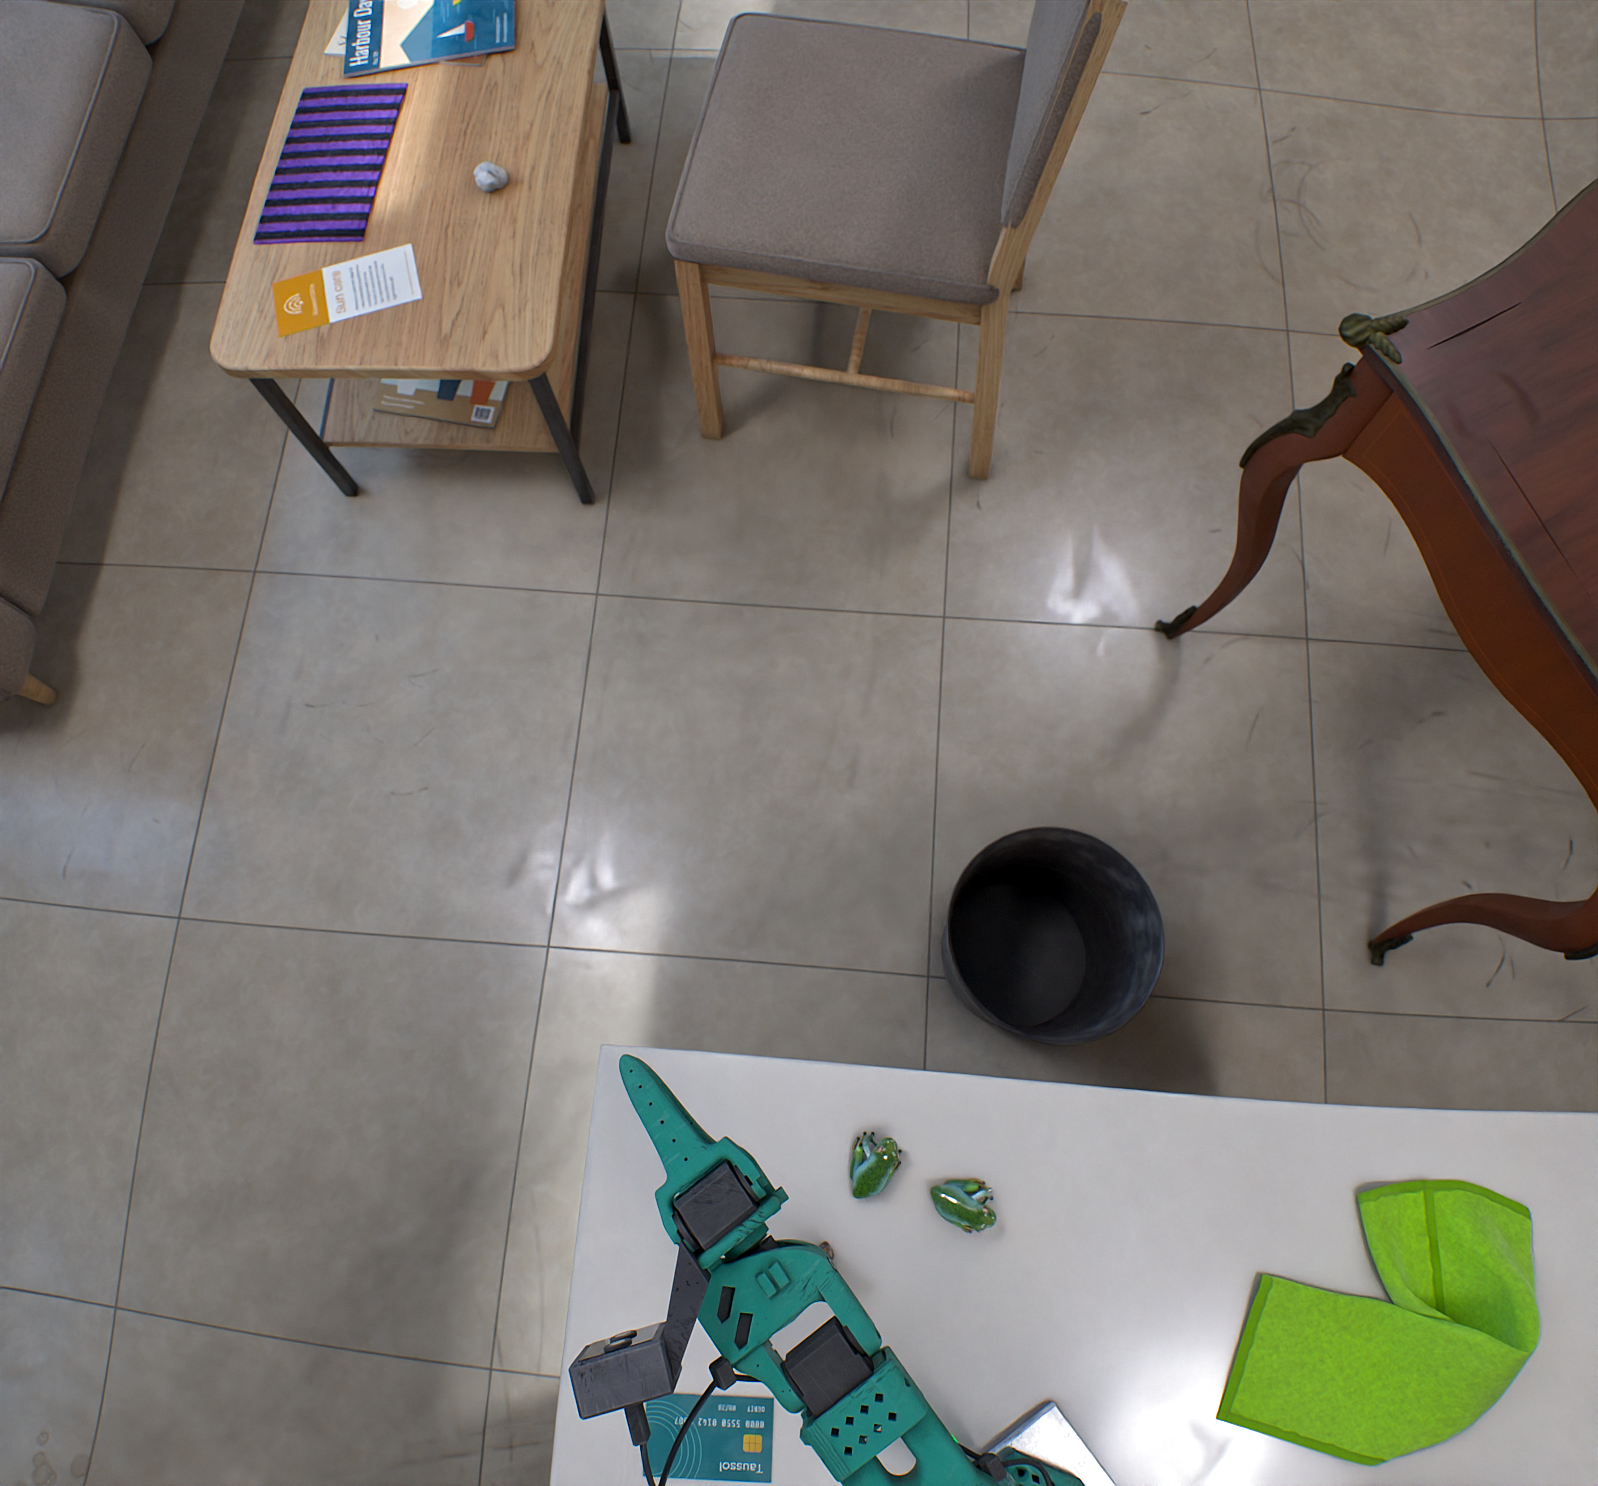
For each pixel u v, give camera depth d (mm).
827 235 1450
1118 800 1733
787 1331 729
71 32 1672
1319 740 1750
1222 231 2011
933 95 1506
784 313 1988
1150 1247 736
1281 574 1826
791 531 1874
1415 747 1742
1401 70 2118
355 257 1544
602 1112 769
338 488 1920
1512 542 1004
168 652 1847
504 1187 1608
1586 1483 686
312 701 1816
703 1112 767
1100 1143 754
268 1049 1669
